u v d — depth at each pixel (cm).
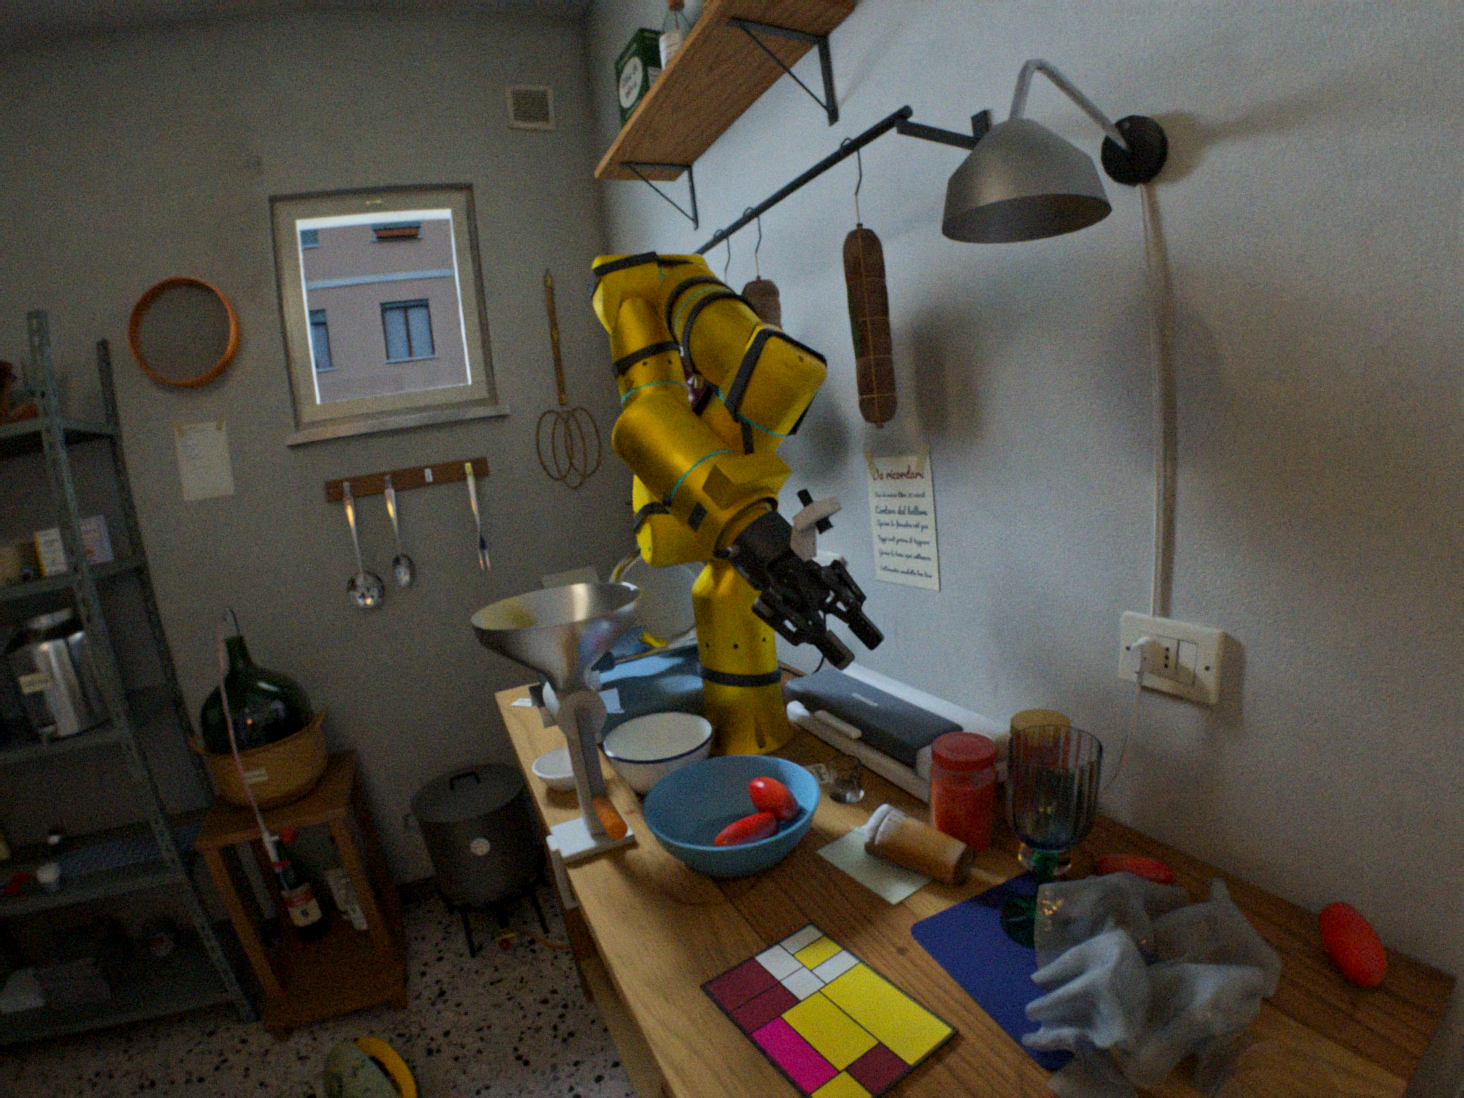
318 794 156.6
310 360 166.5
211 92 138.3
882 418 78.4
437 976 166.3
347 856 152.0
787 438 124.3
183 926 167.6
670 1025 51.8
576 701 73.3
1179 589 60.6
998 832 73.0
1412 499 39.2
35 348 105.3
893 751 84.5
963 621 91.3
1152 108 50.2
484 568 197.1
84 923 152.7
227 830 139.1
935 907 62.5
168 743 161.6
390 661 188.4
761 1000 53.2
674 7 102.1
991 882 64.7
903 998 51.2
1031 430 74.1
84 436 139.4
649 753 100.9
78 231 130.1
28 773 142.5
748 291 96.1
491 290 184.5
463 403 191.2
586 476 205.9
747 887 69.9
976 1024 47.5
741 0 76.7
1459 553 36.5
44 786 145.1
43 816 145.4
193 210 143.6
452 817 166.1
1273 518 50.5
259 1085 125.2
